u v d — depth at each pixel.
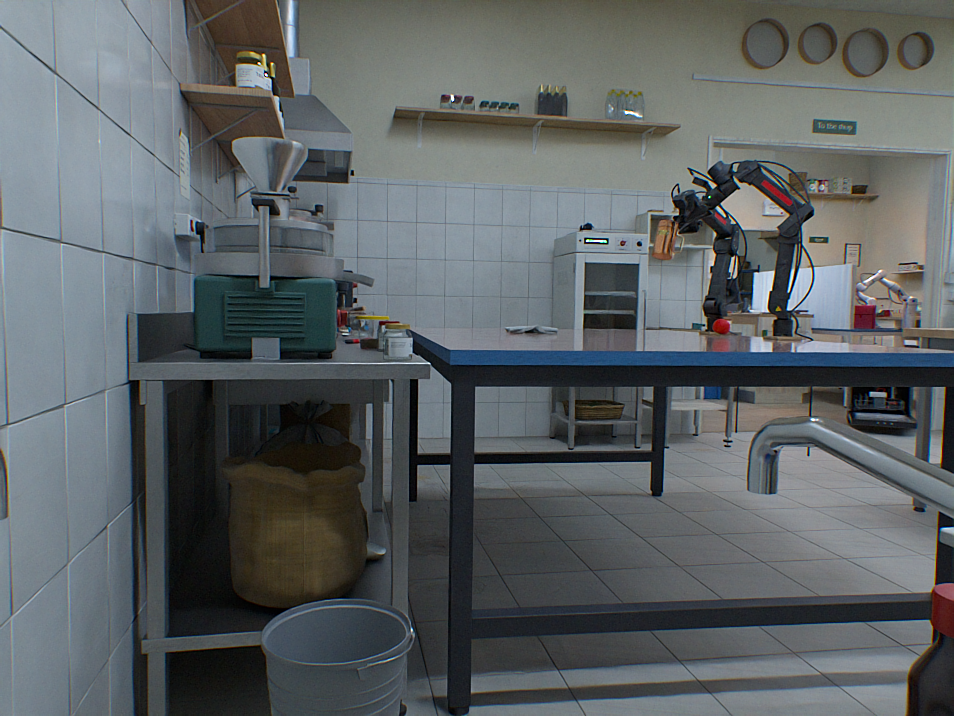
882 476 0.297
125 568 1.476
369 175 4.959
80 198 1.212
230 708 1.672
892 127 5.653
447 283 5.109
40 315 1.049
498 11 5.041
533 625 1.659
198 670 1.843
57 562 1.118
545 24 5.107
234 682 1.786
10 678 0.964
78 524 1.206
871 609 1.776
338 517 1.682
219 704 1.688
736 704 1.721
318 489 1.657
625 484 3.873
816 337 10.517
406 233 5.033
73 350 1.179
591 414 4.863
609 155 5.259
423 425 5.150
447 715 1.652
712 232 5.227
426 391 5.136
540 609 1.691
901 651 2.015
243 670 1.845
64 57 1.147
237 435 3.132
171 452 1.878
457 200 5.081
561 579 2.491
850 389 6.092
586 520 3.197
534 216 5.189
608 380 1.643
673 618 1.706
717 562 2.689
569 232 5.245
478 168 5.092
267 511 1.632
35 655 1.042
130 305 1.502
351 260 4.978
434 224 5.063
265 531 1.635
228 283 1.614
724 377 1.682
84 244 1.230
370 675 1.288
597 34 5.180
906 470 0.285
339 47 4.866
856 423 5.668
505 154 5.120
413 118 4.971
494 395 5.229
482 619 1.642
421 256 5.063
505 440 5.123
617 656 1.945
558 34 5.129
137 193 1.557
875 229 10.365
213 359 1.605
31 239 1.019
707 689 1.787
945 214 5.785
